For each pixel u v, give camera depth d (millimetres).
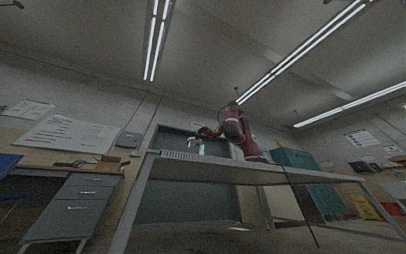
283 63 2119
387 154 2981
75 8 2002
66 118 2027
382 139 3123
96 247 1046
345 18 1576
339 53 2532
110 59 2765
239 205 2276
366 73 2925
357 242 1324
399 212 2339
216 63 2790
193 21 2117
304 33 2235
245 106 4127
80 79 2648
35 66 2419
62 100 2206
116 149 2046
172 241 1218
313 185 2853
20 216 1271
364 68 2813
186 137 3115
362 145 3375
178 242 1197
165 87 3464
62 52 2649
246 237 1388
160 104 3137
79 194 1062
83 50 2601
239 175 1108
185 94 3691
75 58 2763
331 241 1334
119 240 343
